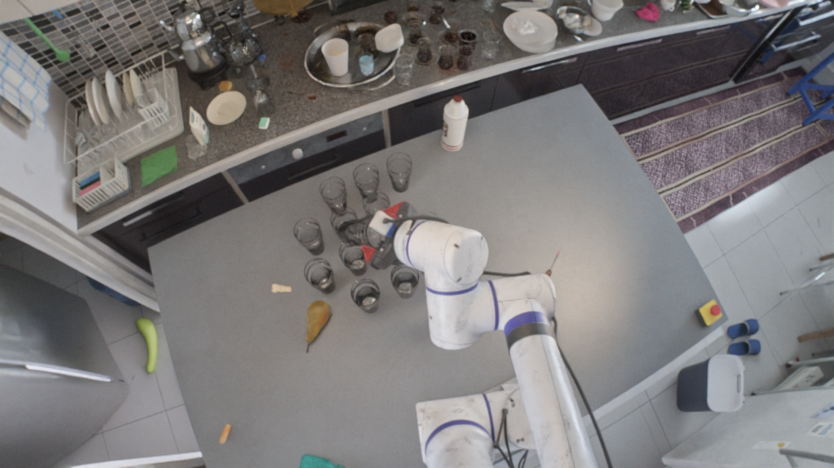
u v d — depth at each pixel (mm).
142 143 1369
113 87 1294
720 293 2179
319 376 1314
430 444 925
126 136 1424
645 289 1431
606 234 1503
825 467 997
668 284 1438
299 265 1443
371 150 1767
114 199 1324
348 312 1390
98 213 1311
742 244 2293
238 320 1370
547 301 832
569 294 1422
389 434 1256
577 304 1410
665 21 1715
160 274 1418
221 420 1250
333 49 1468
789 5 1874
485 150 1615
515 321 804
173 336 1341
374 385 1309
